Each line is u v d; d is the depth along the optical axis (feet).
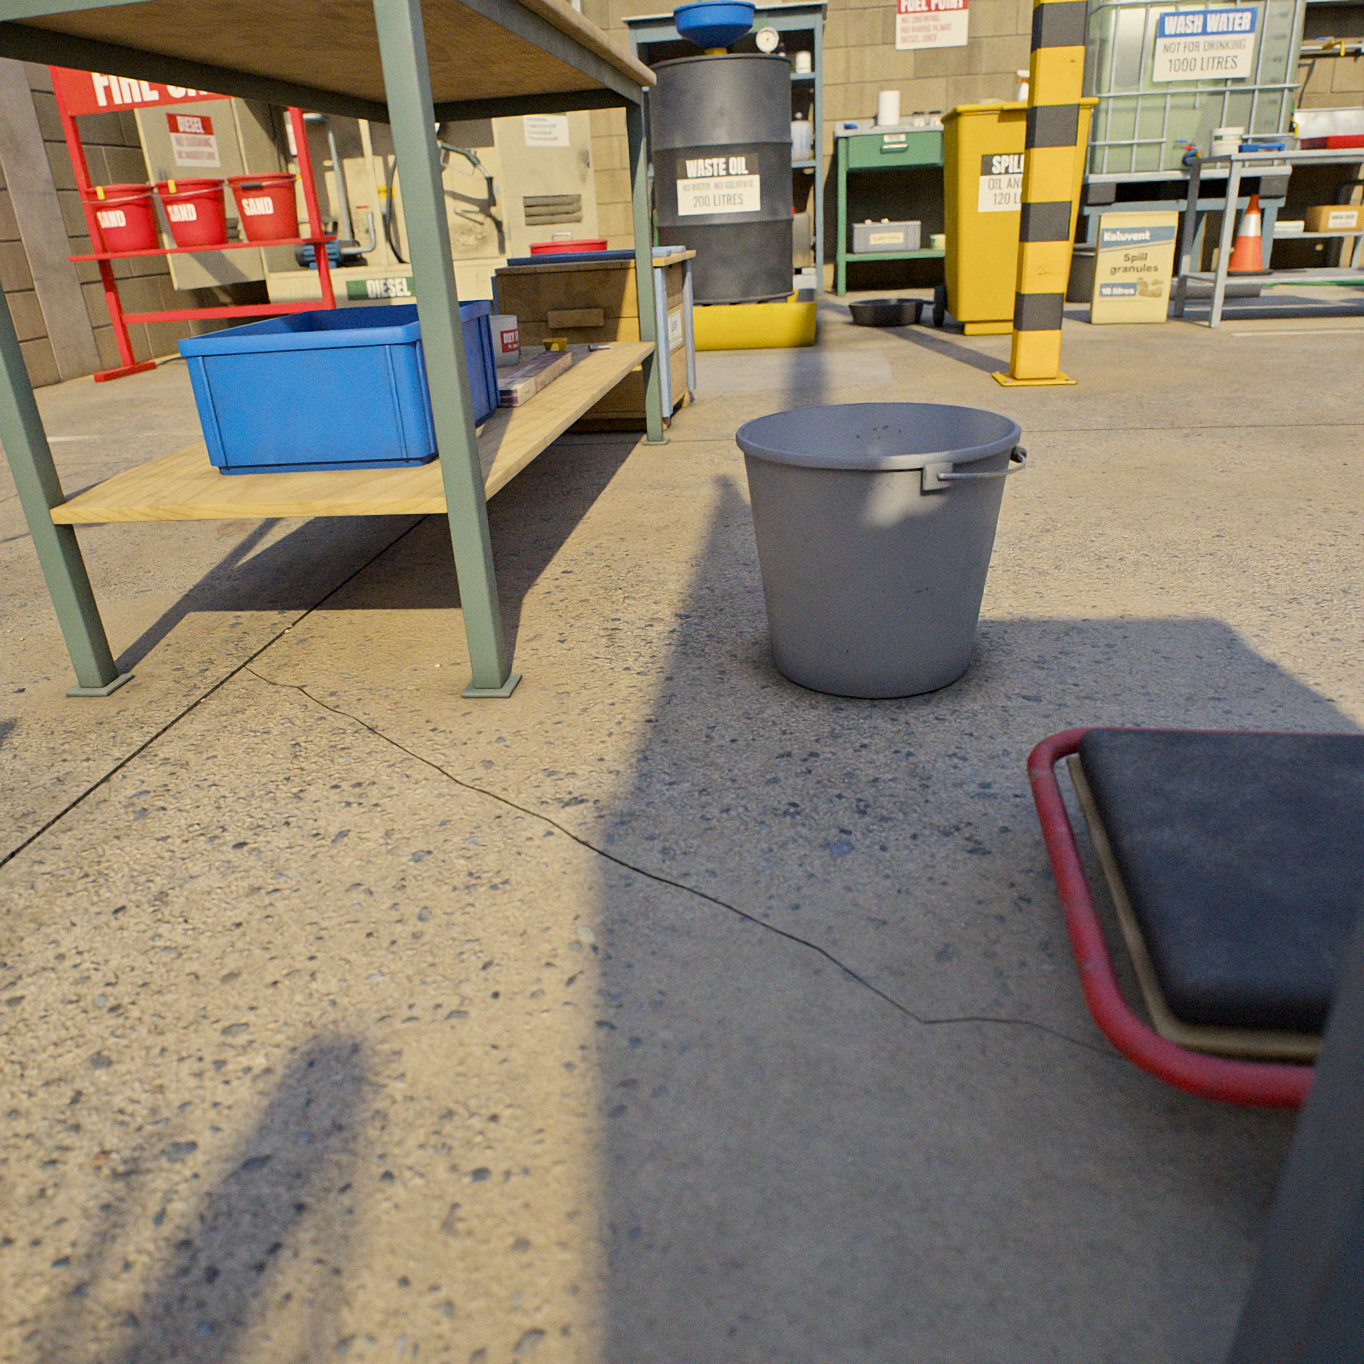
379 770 3.503
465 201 19.234
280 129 19.072
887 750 3.426
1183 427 7.700
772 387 10.406
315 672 4.321
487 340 5.075
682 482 6.968
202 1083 2.235
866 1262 1.768
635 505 6.489
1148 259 13.348
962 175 12.481
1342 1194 1.030
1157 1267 1.721
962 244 12.840
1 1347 1.698
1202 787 2.422
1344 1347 1.100
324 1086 2.211
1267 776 2.448
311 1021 2.398
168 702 4.126
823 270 22.046
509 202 17.699
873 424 4.193
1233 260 13.252
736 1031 2.295
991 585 4.805
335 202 19.527
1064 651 4.073
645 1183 1.944
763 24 18.619
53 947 2.703
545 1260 1.807
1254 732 2.660
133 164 16.371
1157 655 3.988
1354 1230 1.024
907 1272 1.746
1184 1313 1.645
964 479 3.384
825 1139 2.012
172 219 13.837
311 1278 1.796
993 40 19.859
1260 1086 1.715
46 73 14.413
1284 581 4.640
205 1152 2.062
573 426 8.818
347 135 18.991
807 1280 1.744
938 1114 2.050
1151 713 3.554
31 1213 1.943
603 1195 1.924
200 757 3.667
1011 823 2.986
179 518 3.881
